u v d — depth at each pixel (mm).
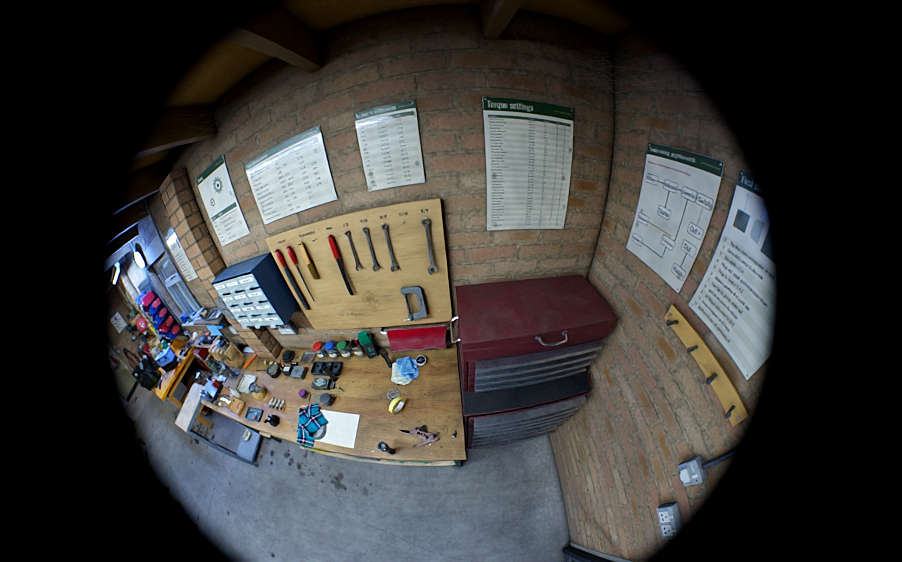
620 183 561
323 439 772
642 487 338
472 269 901
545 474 1106
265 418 812
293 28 169
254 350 1145
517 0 139
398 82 443
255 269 690
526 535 749
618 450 562
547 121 508
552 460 1181
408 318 1031
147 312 839
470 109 511
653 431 401
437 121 537
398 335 1046
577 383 827
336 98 452
